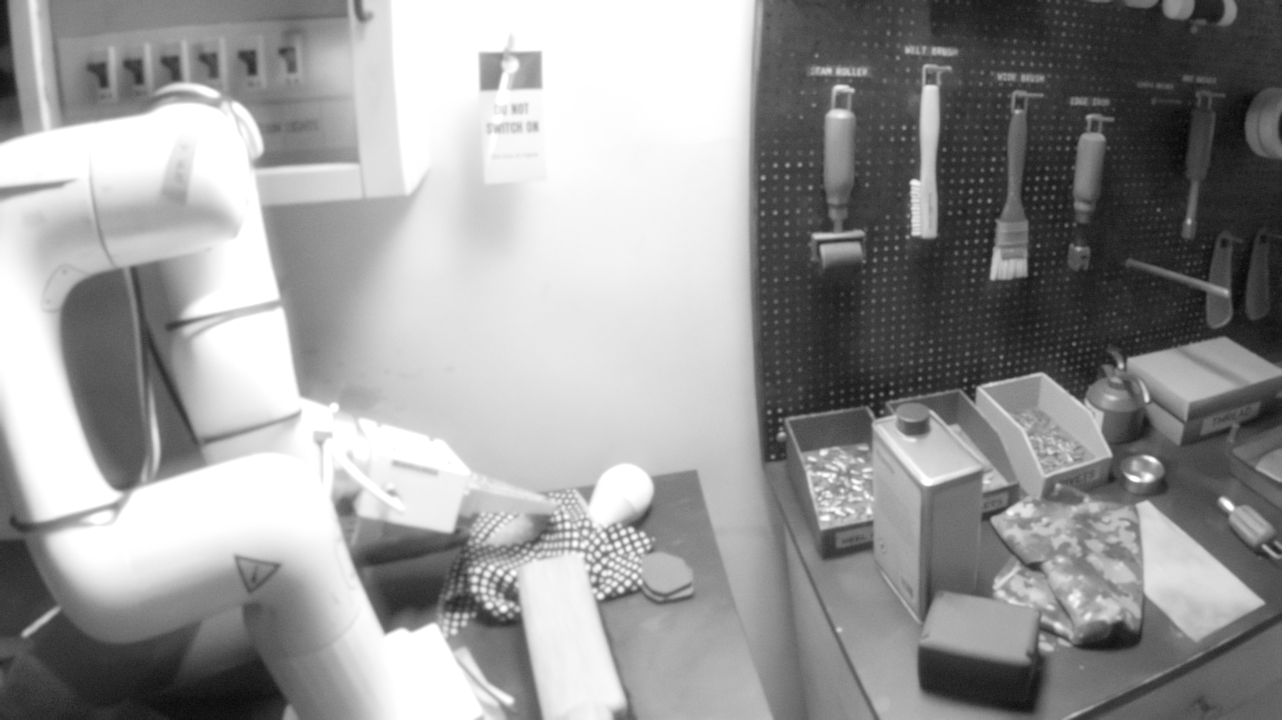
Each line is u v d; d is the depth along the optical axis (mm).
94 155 192
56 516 156
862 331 854
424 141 529
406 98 474
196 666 329
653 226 702
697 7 661
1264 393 1057
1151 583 726
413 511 446
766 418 809
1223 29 1005
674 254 724
